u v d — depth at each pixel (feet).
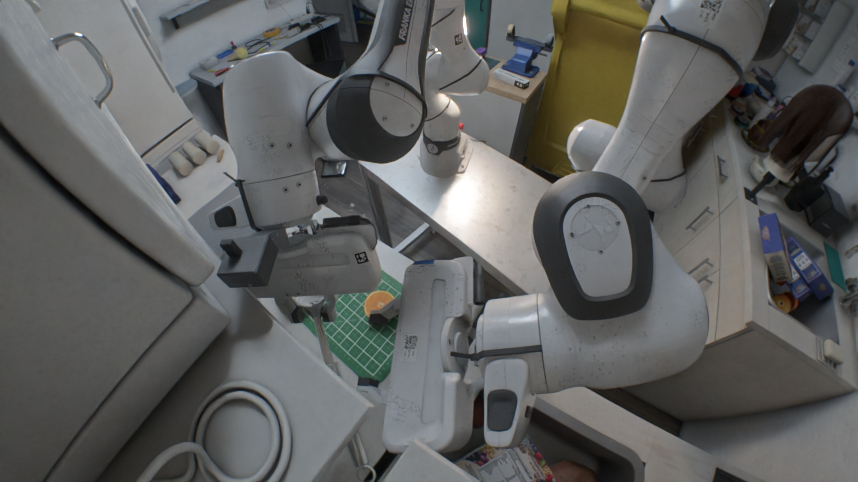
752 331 1.797
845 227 1.925
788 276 1.926
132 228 0.430
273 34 5.958
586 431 1.558
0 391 0.236
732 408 2.563
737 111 3.470
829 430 1.229
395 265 2.355
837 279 1.764
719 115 3.928
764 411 2.182
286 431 0.603
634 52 3.578
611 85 4.171
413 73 0.867
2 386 0.240
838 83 2.106
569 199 0.645
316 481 0.587
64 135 0.278
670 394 3.281
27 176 0.245
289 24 6.253
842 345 1.390
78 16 1.689
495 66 4.446
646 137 0.863
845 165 2.070
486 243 2.664
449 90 2.359
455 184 3.103
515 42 4.177
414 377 0.836
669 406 3.514
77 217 0.333
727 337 2.044
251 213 0.918
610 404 1.639
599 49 3.878
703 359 2.429
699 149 4.426
